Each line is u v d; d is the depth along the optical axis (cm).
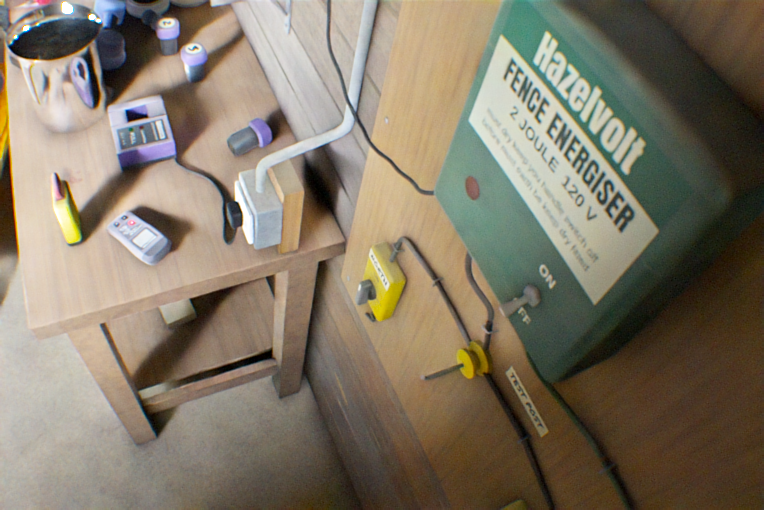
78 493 160.9
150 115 122.9
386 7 80.8
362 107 97.3
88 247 109.7
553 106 40.7
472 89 49.4
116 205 116.2
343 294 132.8
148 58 142.3
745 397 40.7
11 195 214.8
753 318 38.8
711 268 41.4
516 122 45.0
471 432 86.7
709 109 33.2
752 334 39.1
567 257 43.7
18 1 148.9
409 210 86.8
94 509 159.4
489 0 57.0
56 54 124.5
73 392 177.9
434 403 96.8
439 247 81.2
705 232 32.6
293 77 126.3
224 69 143.9
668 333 47.0
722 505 44.7
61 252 108.0
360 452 157.5
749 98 34.9
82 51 110.4
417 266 89.2
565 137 40.5
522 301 48.6
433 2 66.2
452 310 80.6
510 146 46.6
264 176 101.4
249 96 139.7
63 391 177.4
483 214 52.9
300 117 128.7
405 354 102.9
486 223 52.9
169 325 168.5
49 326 100.1
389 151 87.7
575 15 36.8
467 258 65.4
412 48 73.5
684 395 46.6
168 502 164.9
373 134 91.3
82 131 125.7
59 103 117.2
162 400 159.8
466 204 55.2
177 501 165.6
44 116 120.7
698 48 37.4
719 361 42.5
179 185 121.6
